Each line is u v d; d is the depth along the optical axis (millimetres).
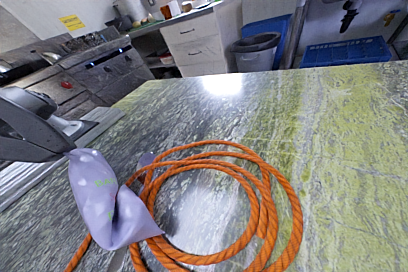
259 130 245
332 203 149
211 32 1137
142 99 473
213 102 346
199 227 165
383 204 138
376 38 1139
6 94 257
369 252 119
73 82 889
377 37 1132
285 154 201
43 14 1164
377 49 1021
